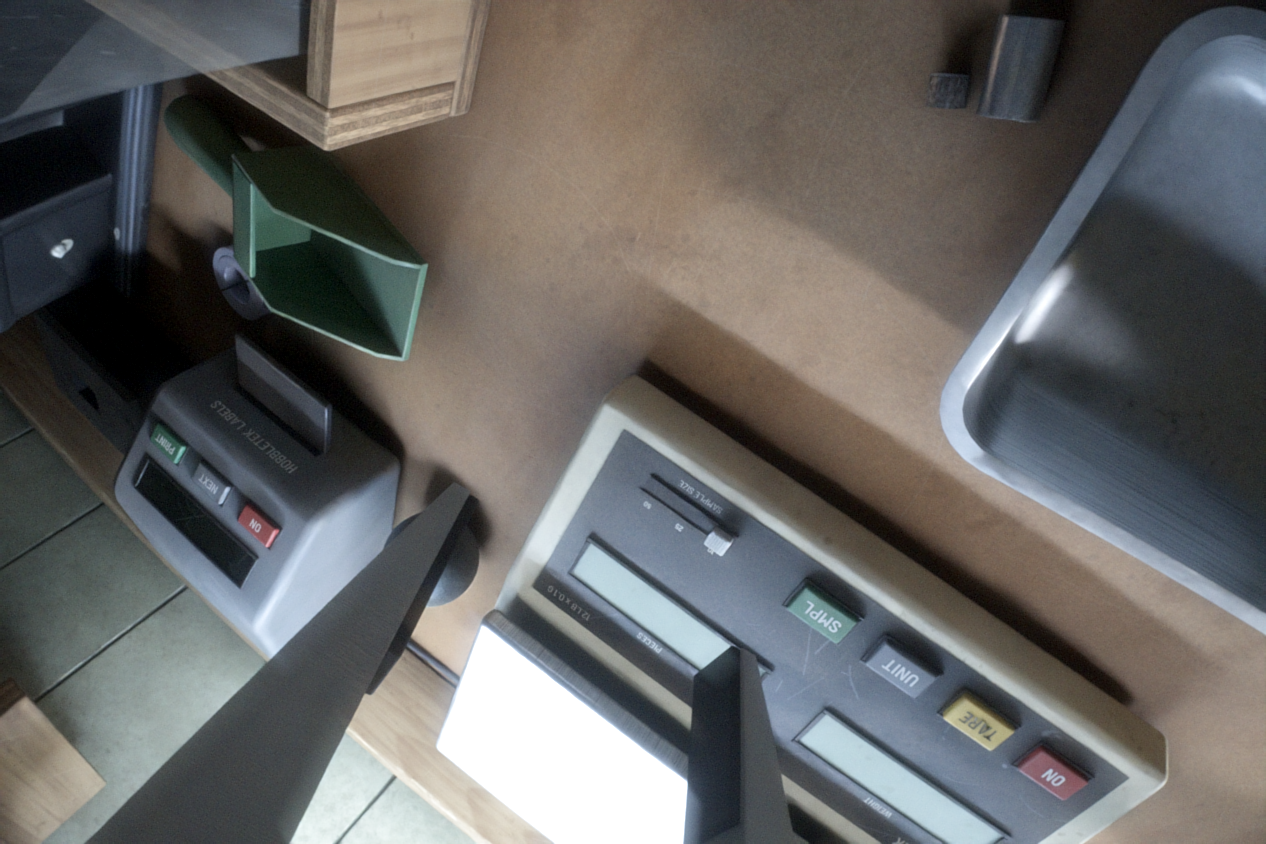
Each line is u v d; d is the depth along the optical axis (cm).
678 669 30.0
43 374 65.5
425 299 34.8
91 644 55.2
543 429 35.2
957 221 20.3
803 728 28.3
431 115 25.5
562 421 34.1
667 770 29.6
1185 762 25.2
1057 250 15.7
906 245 21.5
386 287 32.3
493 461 38.9
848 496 27.6
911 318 22.6
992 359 19.8
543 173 27.2
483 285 32.1
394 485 43.3
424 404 39.5
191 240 44.1
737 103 21.9
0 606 54.1
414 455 42.9
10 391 62.9
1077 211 15.0
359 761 56.6
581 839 39.6
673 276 26.5
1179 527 18.4
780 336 25.5
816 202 22.3
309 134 22.1
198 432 39.5
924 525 26.4
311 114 21.6
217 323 47.9
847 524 26.7
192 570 40.0
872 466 26.3
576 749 33.2
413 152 30.1
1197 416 19.1
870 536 26.6
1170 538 18.1
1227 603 17.4
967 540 25.7
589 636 31.5
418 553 9.4
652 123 23.8
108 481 60.5
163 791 5.7
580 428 33.7
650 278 27.1
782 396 26.8
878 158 20.6
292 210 28.7
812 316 24.4
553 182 27.2
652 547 28.6
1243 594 17.2
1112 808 23.8
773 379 26.6
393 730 54.5
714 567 27.7
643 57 22.7
